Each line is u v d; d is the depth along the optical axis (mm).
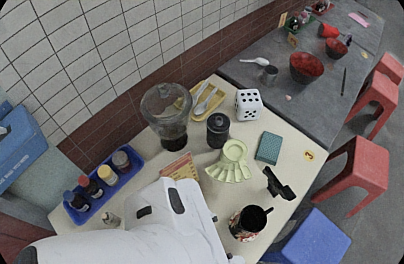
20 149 371
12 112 397
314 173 731
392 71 1473
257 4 958
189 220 220
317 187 1428
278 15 1205
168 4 597
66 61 466
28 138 377
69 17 402
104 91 622
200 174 735
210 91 924
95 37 490
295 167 745
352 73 1019
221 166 679
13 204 483
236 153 683
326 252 804
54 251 91
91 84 569
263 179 724
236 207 675
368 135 1652
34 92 438
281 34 1171
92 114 636
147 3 542
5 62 336
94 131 684
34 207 605
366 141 1094
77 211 651
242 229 502
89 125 652
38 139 402
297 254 811
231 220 600
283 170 739
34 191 593
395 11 3430
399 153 1547
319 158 761
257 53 1068
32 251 88
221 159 695
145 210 217
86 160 730
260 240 619
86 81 550
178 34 714
